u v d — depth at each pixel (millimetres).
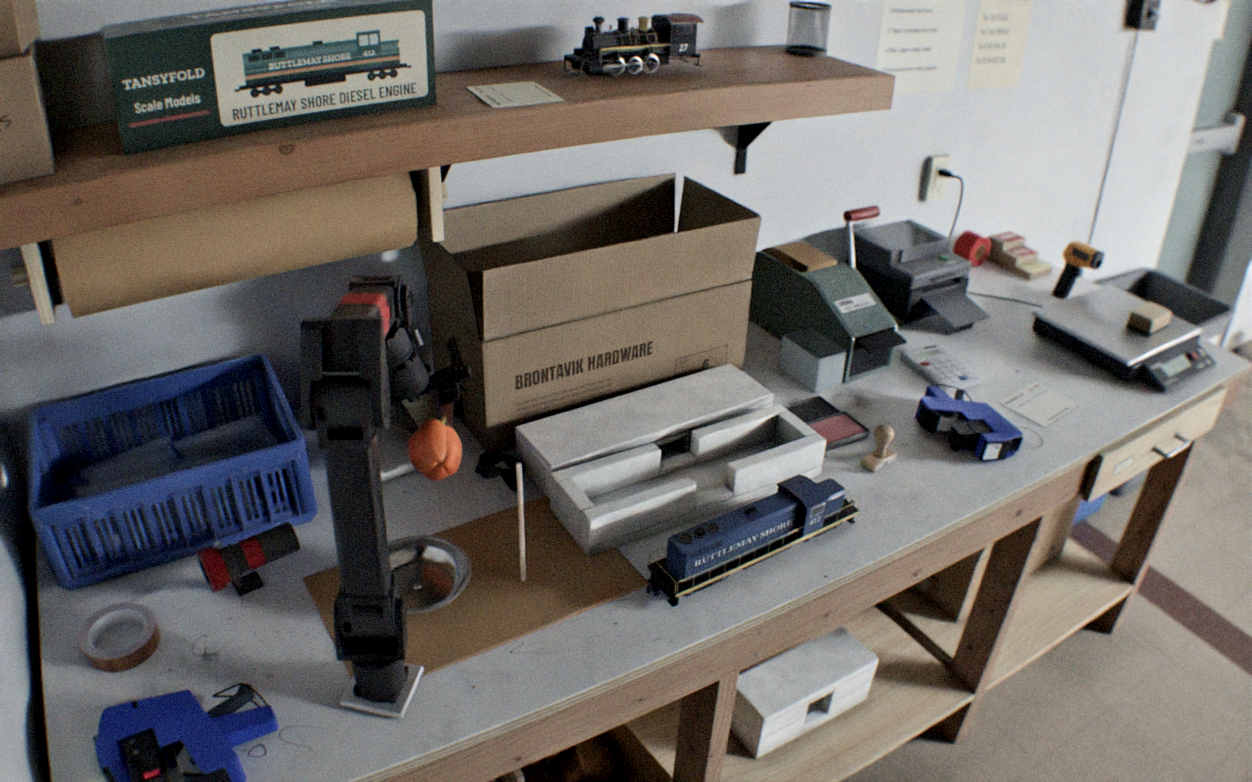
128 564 1202
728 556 1240
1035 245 2580
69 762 932
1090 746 2015
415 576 1231
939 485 1464
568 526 1338
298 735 1003
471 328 1424
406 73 1222
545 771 1763
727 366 1646
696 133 1782
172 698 982
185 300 1412
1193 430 1780
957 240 2259
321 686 1071
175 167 1035
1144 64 2487
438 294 1536
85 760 938
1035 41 2179
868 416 1643
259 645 1122
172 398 1427
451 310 1496
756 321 1941
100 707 1008
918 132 2104
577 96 1320
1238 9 3125
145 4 1178
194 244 1154
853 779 1965
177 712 964
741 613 1209
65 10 1122
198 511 1233
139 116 1056
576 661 1129
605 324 1509
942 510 1407
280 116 1156
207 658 1095
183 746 957
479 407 1486
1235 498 2882
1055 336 1897
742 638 1222
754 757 1808
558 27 1531
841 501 1336
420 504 1392
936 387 1663
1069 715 2104
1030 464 1518
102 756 899
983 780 1948
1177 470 2067
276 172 1105
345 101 1194
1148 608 2428
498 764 1080
